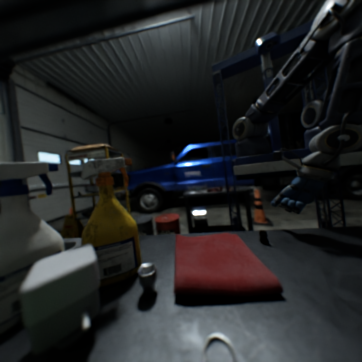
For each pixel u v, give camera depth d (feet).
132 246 0.831
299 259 0.827
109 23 0.279
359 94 0.838
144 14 0.270
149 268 0.732
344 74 0.847
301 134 9.964
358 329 0.462
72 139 15.390
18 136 10.487
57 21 0.291
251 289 0.610
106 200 0.816
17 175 0.671
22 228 0.650
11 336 0.554
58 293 0.446
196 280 0.648
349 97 0.858
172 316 0.568
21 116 10.844
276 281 0.617
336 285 0.632
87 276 0.500
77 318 0.479
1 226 0.607
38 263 0.532
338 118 0.874
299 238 1.057
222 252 0.888
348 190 9.635
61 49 9.604
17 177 0.671
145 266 0.732
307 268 0.750
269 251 0.934
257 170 1.696
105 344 0.494
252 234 1.197
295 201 1.156
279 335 0.468
